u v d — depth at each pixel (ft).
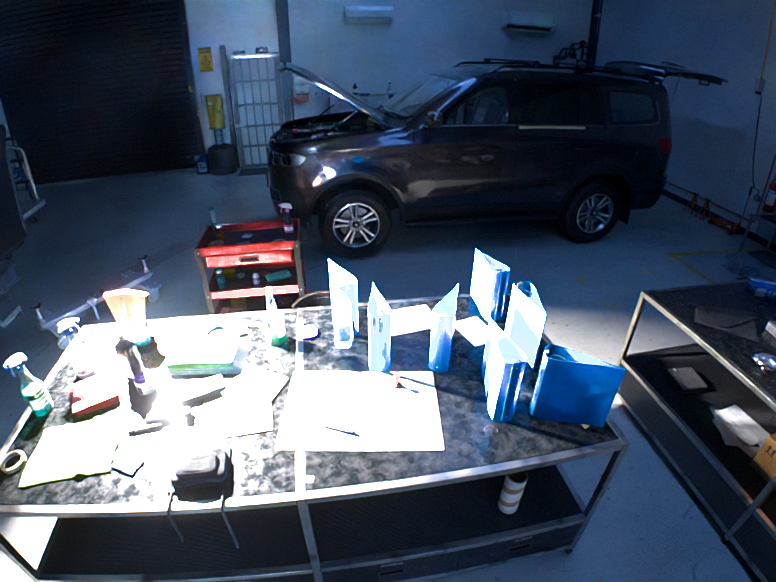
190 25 22.924
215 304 12.645
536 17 24.907
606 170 14.770
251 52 24.296
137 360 5.597
